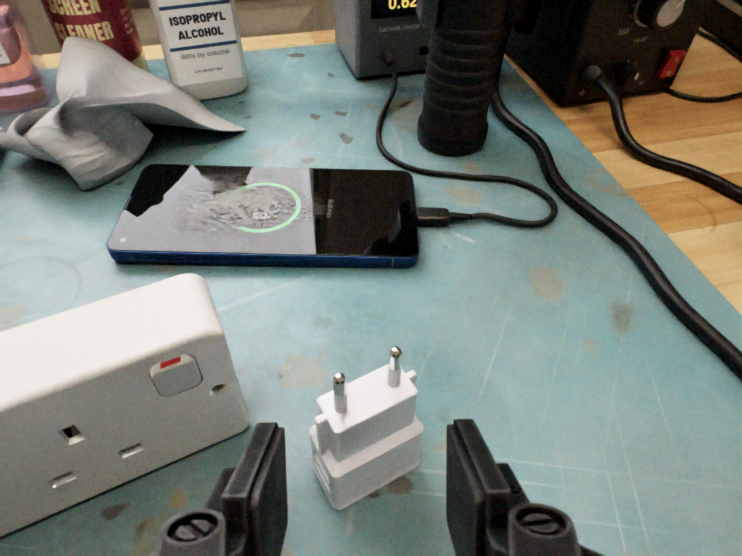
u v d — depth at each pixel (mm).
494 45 296
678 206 316
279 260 271
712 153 354
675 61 382
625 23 353
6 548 183
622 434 214
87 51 346
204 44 359
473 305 259
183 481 199
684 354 241
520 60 426
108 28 354
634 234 295
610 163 345
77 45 347
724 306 260
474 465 119
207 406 188
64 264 275
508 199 315
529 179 329
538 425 216
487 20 284
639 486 200
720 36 471
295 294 263
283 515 141
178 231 278
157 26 351
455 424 143
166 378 166
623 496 197
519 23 373
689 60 447
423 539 186
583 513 193
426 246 287
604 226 292
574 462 206
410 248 274
